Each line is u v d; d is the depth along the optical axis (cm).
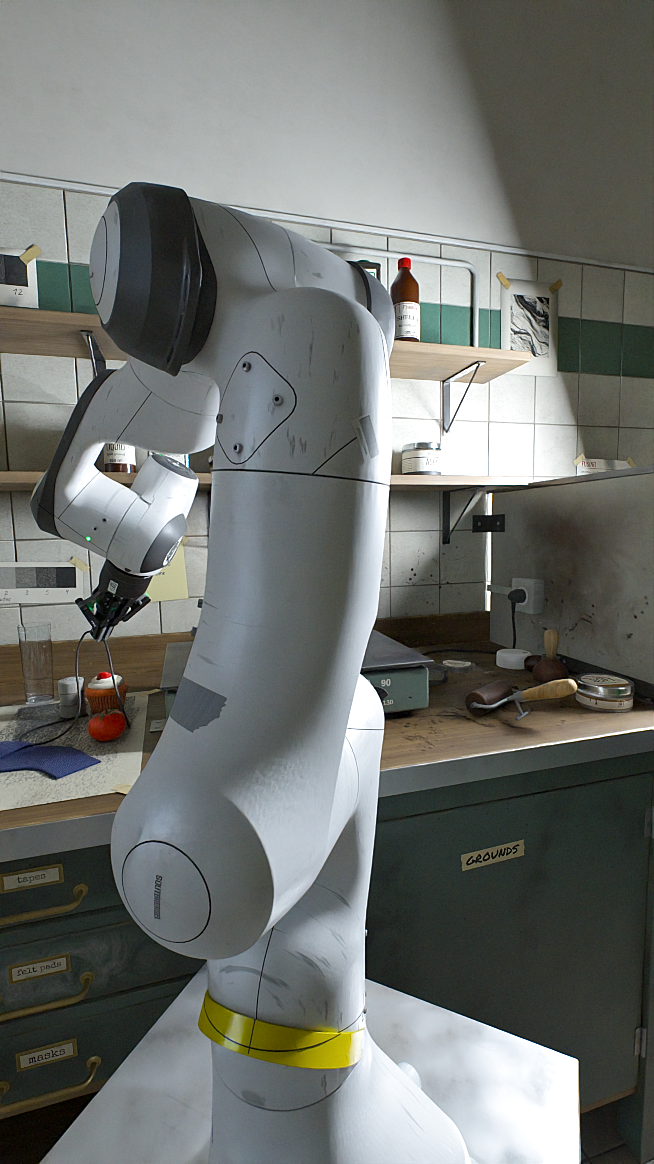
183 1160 40.2
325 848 27.2
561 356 149.6
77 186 112.4
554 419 151.0
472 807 81.4
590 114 145.6
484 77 136.1
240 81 120.2
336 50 125.3
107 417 50.2
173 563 125.3
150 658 124.3
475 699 90.2
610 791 88.8
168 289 28.7
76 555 119.5
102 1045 68.9
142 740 82.7
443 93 133.6
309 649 27.3
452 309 139.0
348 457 27.1
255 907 22.7
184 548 125.9
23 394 113.5
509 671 118.1
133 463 109.4
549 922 87.8
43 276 112.4
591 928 90.6
